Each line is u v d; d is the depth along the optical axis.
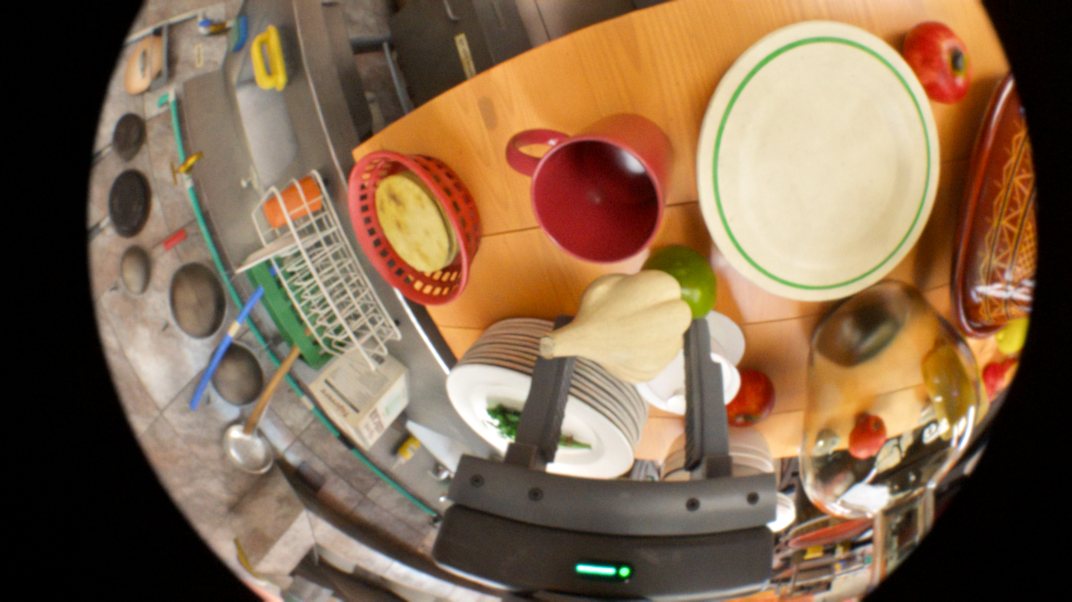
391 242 0.385
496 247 0.372
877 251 0.168
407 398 0.726
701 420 0.108
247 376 0.528
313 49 0.375
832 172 0.173
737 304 0.289
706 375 0.123
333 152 0.422
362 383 0.575
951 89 0.088
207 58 0.477
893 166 0.147
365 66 1.086
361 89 0.589
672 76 0.228
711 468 0.090
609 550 0.064
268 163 0.652
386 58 1.127
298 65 0.382
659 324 0.132
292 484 0.491
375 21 1.114
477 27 0.821
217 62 0.518
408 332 0.562
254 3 0.371
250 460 0.452
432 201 0.321
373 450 0.867
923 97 0.107
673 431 0.413
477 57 0.865
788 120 0.174
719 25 0.195
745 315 0.291
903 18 0.115
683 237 0.283
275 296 0.546
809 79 0.154
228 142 0.593
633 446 0.308
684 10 0.200
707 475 0.088
